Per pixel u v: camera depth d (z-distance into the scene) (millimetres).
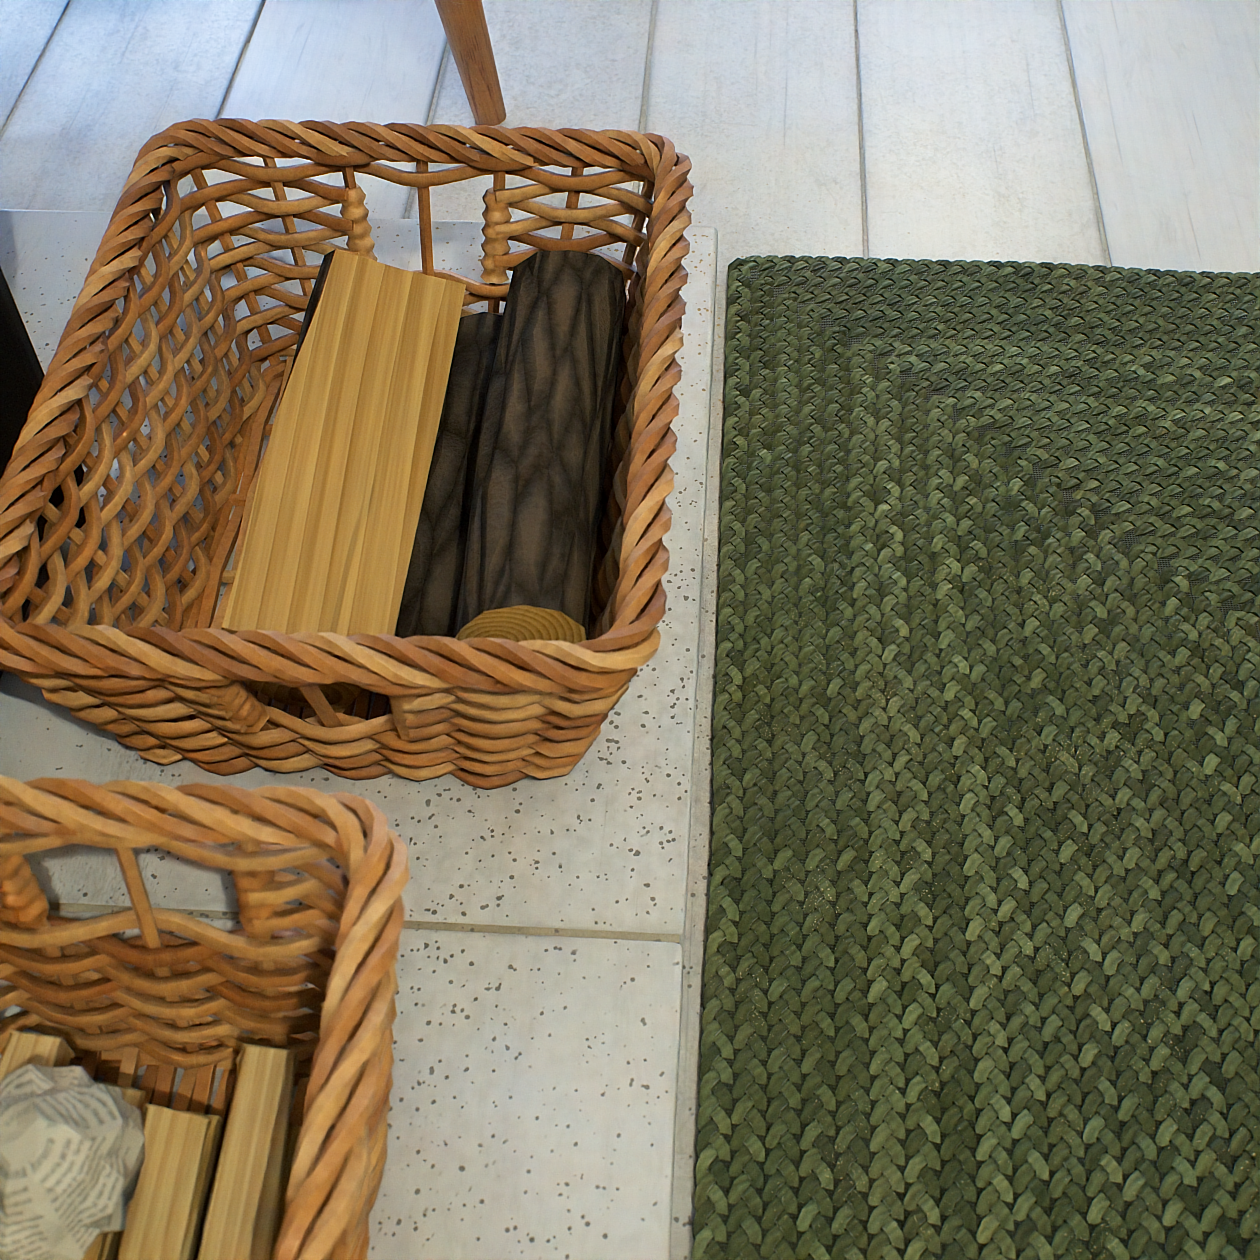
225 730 708
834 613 851
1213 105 1145
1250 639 834
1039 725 805
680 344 735
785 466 922
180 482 878
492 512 704
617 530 695
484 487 719
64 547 850
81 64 1212
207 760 736
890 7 1236
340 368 762
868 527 889
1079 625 843
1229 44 1193
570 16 1238
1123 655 830
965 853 760
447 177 847
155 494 789
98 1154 526
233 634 637
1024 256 1045
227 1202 556
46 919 605
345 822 535
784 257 1039
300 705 730
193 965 628
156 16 1252
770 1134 675
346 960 504
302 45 1222
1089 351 975
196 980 614
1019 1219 652
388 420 754
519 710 658
